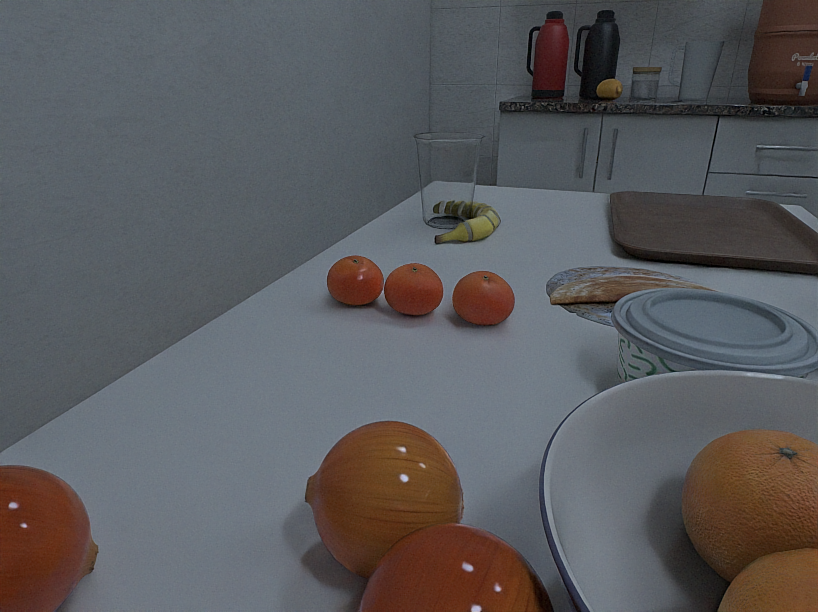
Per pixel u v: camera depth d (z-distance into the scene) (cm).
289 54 139.7
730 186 181.7
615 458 30.1
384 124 203.9
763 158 175.7
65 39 83.0
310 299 64.8
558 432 26.9
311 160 156.8
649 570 26.5
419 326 57.9
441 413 43.3
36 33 78.8
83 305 91.9
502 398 45.3
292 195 149.6
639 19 212.2
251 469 37.4
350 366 50.2
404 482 25.9
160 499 34.8
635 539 27.6
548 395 45.6
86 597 28.4
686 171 184.3
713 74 210.8
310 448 39.4
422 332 56.6
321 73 155.9
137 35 95.3
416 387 46.9
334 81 163.7
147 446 39.7
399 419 42.6
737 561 23.8
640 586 25.5
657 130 182.7
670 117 180.1
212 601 28.1
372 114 192.6
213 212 119.9
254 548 31.2
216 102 116.3
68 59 83.9
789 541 22.5
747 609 19.2
